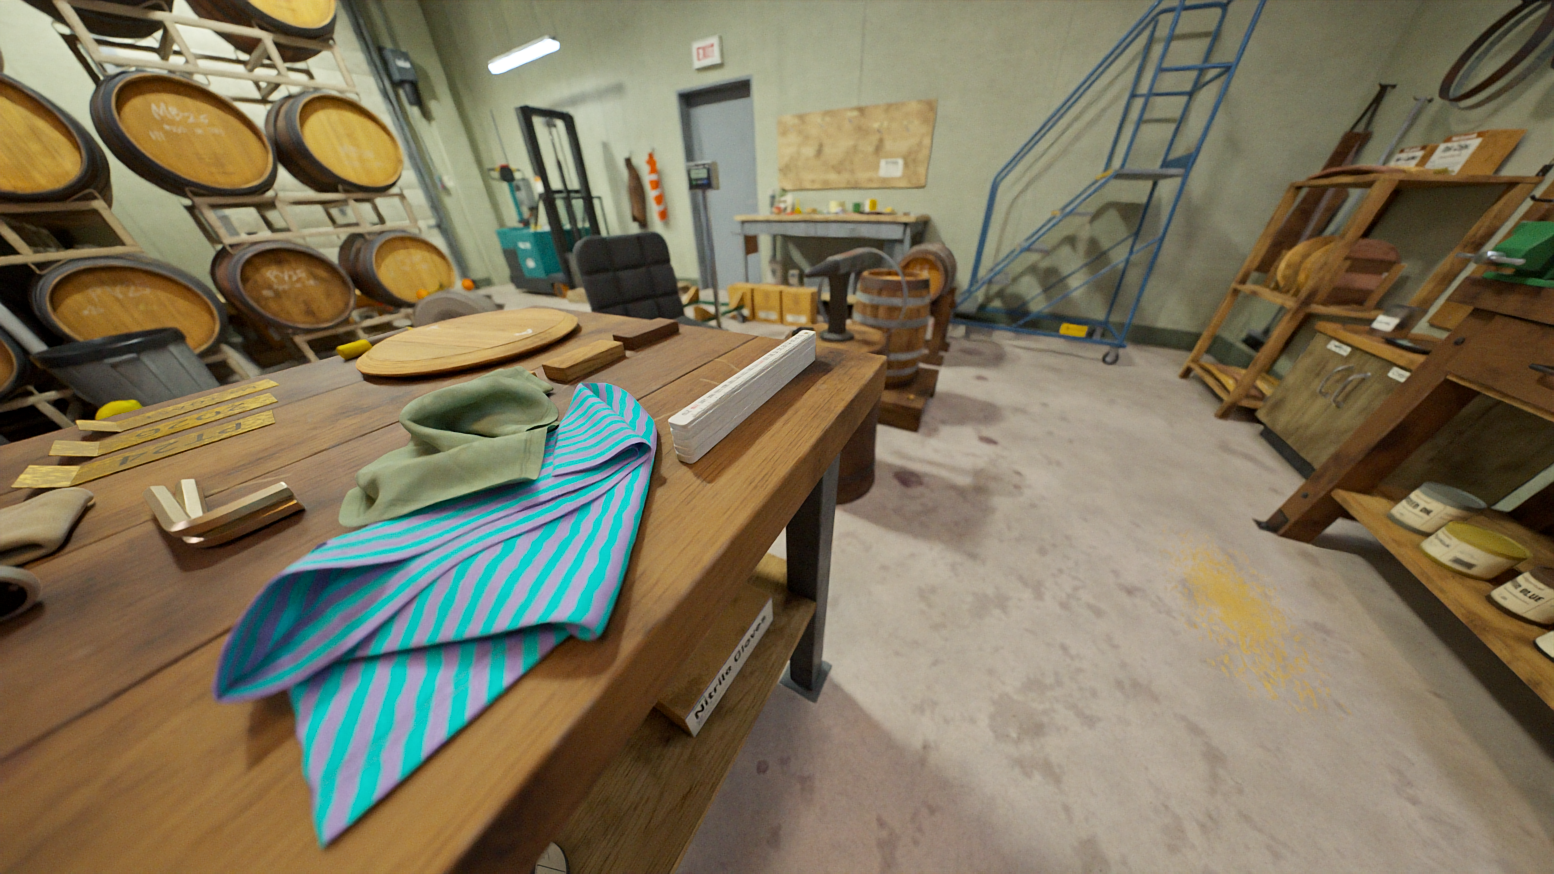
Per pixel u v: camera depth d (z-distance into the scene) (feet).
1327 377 4.410
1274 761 2.255
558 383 1.287
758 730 2.549
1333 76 6.101
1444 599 2.441
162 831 0.325
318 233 7.912
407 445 0.921
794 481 0.886
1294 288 5.520
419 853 0.327
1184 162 6.567
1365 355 4.123
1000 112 8.641
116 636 0.494
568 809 0.452
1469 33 4.530
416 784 0.371
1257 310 7.652
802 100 10.459
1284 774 2.194
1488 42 4.288
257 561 0.622
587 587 0.524
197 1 6.222
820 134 10.673
